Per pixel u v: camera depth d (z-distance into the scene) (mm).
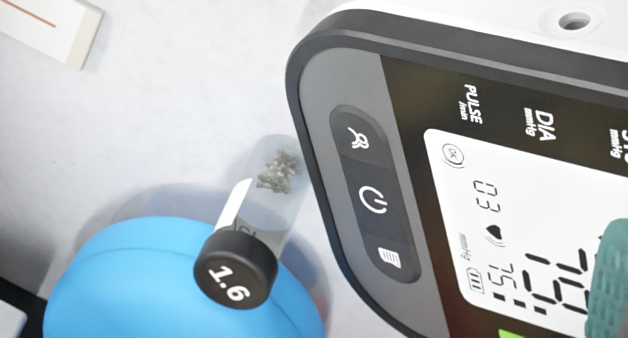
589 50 337
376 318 470
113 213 471
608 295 202
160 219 436
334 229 415
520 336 395
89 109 448
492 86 346
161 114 442
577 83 329
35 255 493
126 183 462
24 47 440
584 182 346
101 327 423
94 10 422
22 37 433
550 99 337
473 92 351
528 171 355
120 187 464
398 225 396
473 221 378
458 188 374
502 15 361
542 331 388
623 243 196
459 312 405
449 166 371
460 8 367
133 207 468
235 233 398
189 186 456
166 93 436
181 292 416
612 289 198
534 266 375
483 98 350
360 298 466
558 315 380
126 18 423
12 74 447
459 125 360
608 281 201
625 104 324
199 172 452
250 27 414
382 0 377
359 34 362
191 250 425
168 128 444
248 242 396
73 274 431
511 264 379
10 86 450
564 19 358
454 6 368
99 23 423
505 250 378
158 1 417
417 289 410
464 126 360
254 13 411
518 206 365
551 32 353
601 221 351
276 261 401
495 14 361
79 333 428
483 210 374
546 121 342
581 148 340
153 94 438
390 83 366
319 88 384
